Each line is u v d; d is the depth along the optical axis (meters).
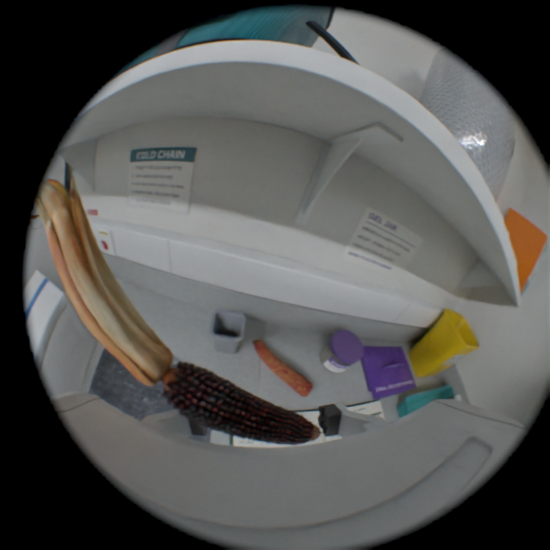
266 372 0.409
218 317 0.399
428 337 0.534
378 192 0.310
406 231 0.363
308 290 0.416
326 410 0.085
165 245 0.317
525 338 0.186
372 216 0.343
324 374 0.456
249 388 0.360
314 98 0.078
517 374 0.166
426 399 0.443
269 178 0.293
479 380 0.349
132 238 0.290
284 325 0.539
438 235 0.368
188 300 0.461
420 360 0.534
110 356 0.227
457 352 0.389
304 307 0.495
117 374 0.211
